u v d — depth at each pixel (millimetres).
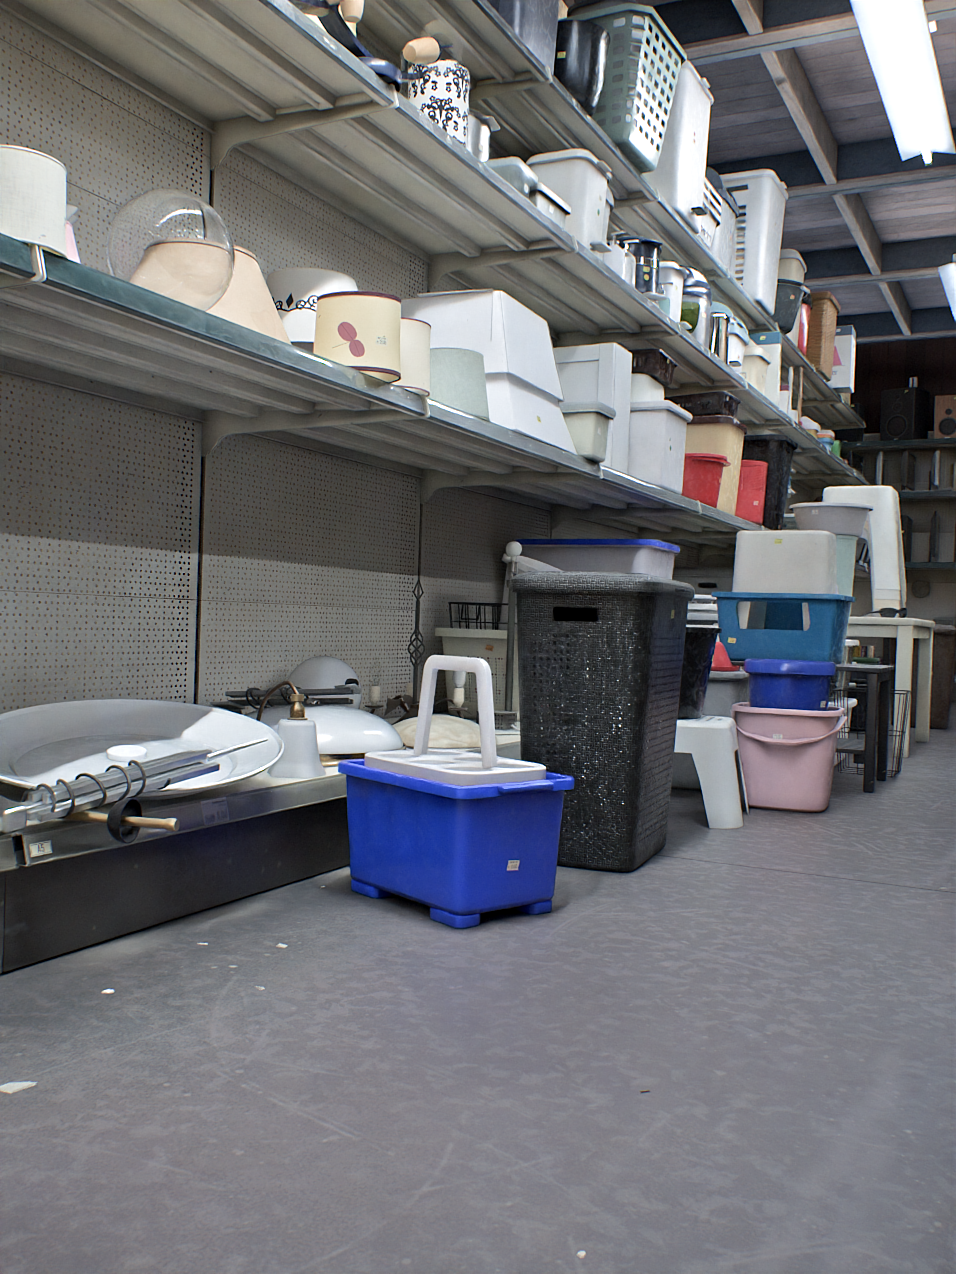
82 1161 1001
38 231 1469
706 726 2833
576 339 4367
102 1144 1034
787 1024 1411
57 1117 1085
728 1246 898
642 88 3843
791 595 3609
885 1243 911
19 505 2168
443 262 3484
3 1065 1204
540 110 3566
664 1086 1207
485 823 1805
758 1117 1138
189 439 2580
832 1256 889
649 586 2188
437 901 1828
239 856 1921
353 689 2539
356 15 2269
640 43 3781
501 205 3070
